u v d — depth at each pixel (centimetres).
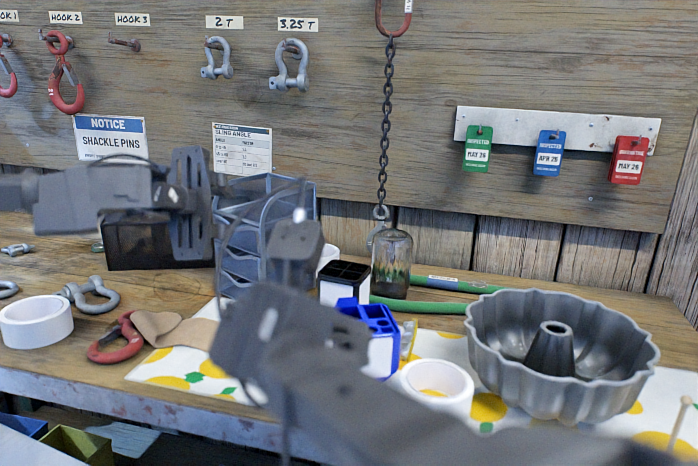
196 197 64.5
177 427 69.6
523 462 15.4
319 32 104.4
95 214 51.0
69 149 129.1
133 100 120.0
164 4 110.3
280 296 29.8
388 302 94.7
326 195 116.2
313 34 104.8
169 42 113.0
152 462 143.3
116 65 118.0
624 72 93.5
